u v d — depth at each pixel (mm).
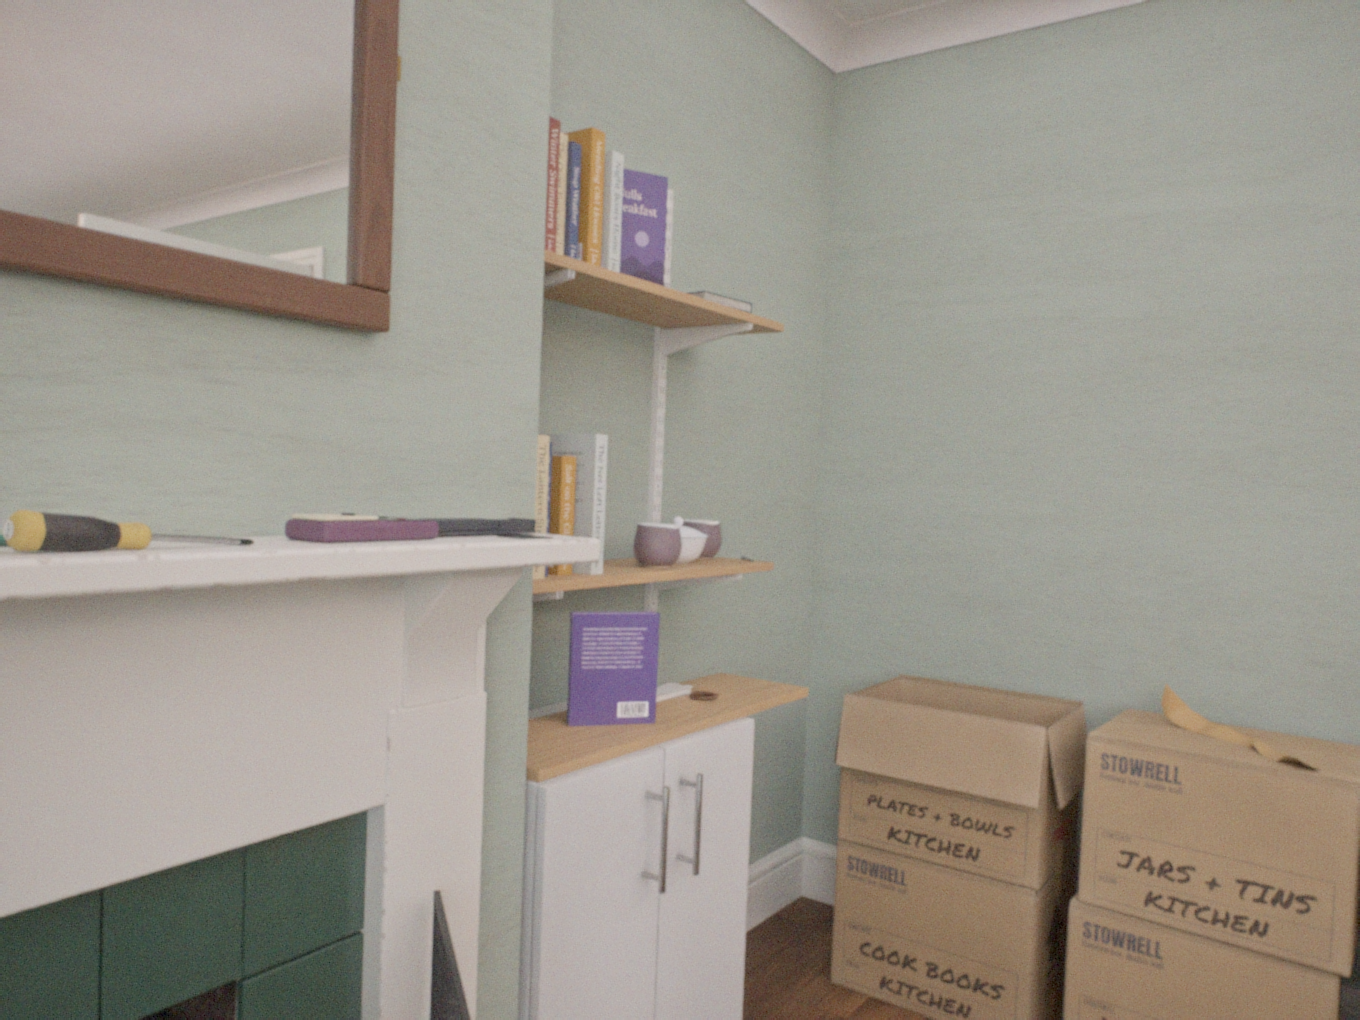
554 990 1411
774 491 2575
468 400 1250
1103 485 2323
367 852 1143
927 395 2575
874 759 2197
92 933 900
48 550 750
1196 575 2210
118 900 917
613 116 1979
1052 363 2391
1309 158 2083
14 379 837
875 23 2583
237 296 965
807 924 2594
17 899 823
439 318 1205
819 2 2484
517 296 1310
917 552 2592
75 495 881
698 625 2319
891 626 2635
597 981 1490
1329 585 2064
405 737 1139
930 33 2548
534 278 1334
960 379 2524
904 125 2610
